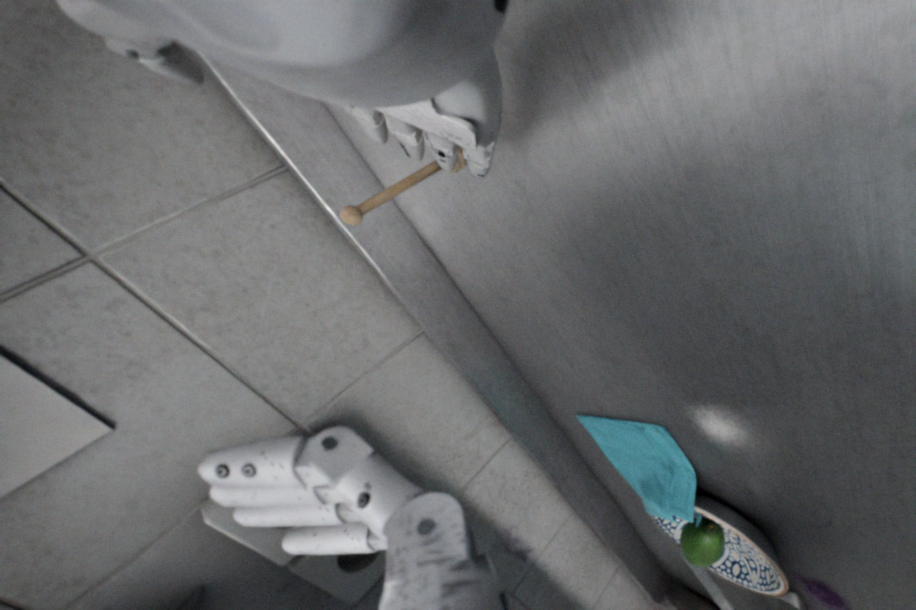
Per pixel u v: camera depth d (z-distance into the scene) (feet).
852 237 0.708
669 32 0.653
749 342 1.013
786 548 1.679
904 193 0.622
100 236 1.109
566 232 1.118
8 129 0.994
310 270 1.442
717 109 0.690
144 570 1.234
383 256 1.539
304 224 1.416
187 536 1.292
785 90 0.618
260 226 1.336
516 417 2.032
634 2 0.652
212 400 1.300
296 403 1.454
